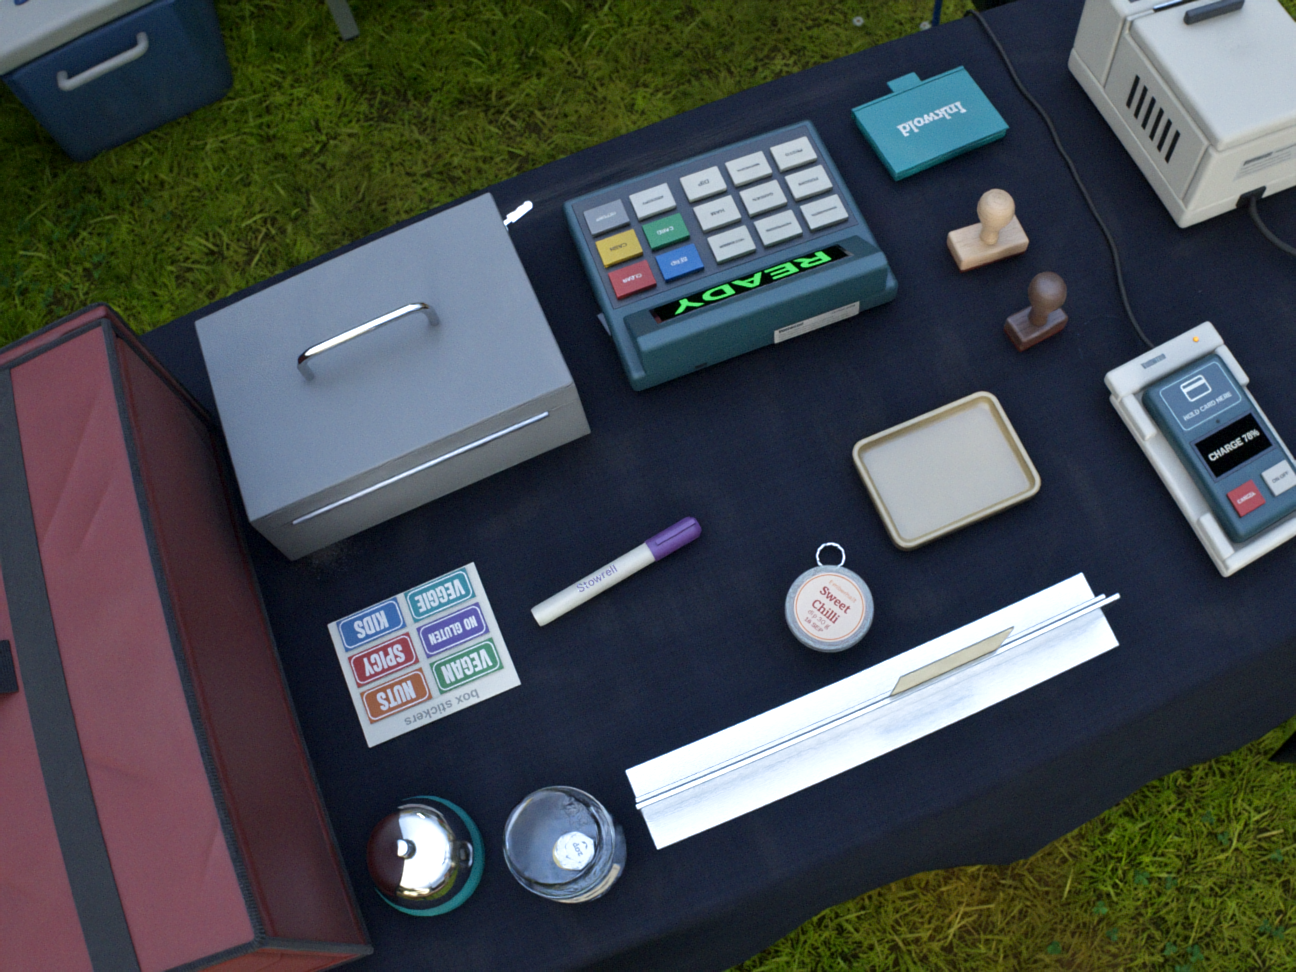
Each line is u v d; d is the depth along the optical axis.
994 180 1.010
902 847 0.928
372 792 0.872
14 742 0.696
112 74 1.897
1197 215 0.957
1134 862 1.495
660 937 0.841
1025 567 0.891
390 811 0.826
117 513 0.745
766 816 0.844
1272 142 0.887
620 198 0.995
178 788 0.679
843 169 1.025
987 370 0.949
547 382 0.875
